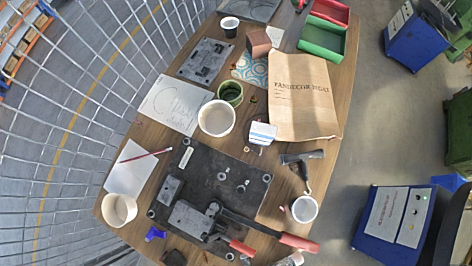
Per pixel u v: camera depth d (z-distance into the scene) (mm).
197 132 463
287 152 441
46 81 1586
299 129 448
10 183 1163
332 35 553
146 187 423
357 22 587
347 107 473
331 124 442
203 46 537
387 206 843
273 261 364
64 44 1780
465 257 305
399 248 592
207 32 569
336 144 443
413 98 1348
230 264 365
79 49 1689
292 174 425
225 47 532
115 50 1607
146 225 394
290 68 506
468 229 355
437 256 337
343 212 1097
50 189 1169
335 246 1027
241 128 463
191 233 348
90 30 1792
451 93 1370
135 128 472
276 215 398
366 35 1585
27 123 1411
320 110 458
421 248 462
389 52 1448
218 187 410
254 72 509
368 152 1215
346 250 1010
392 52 1423
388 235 715
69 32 1866
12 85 1708
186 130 465
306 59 506
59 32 1927
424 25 929
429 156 1168
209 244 370
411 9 1011
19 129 1395
